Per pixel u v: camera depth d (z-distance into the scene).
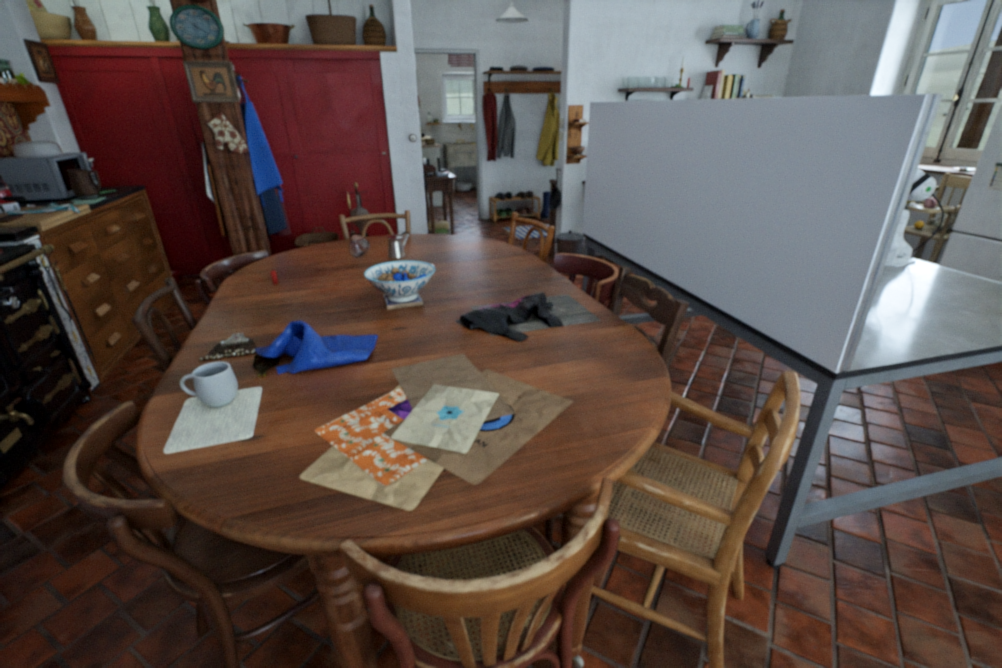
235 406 1.181
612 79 4.386
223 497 0.909
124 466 1.160
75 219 2.761
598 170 2.478
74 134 3.931
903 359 1.362
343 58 4.204
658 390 1.233
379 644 1.422
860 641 1.415
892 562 1.658
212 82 3.497
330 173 4.590
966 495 1.938
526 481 0.939
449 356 1.411
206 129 3.616
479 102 6.148
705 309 1.813
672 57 4.454
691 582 1.595
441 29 5.710
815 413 1.393
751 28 4.419
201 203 4.373
